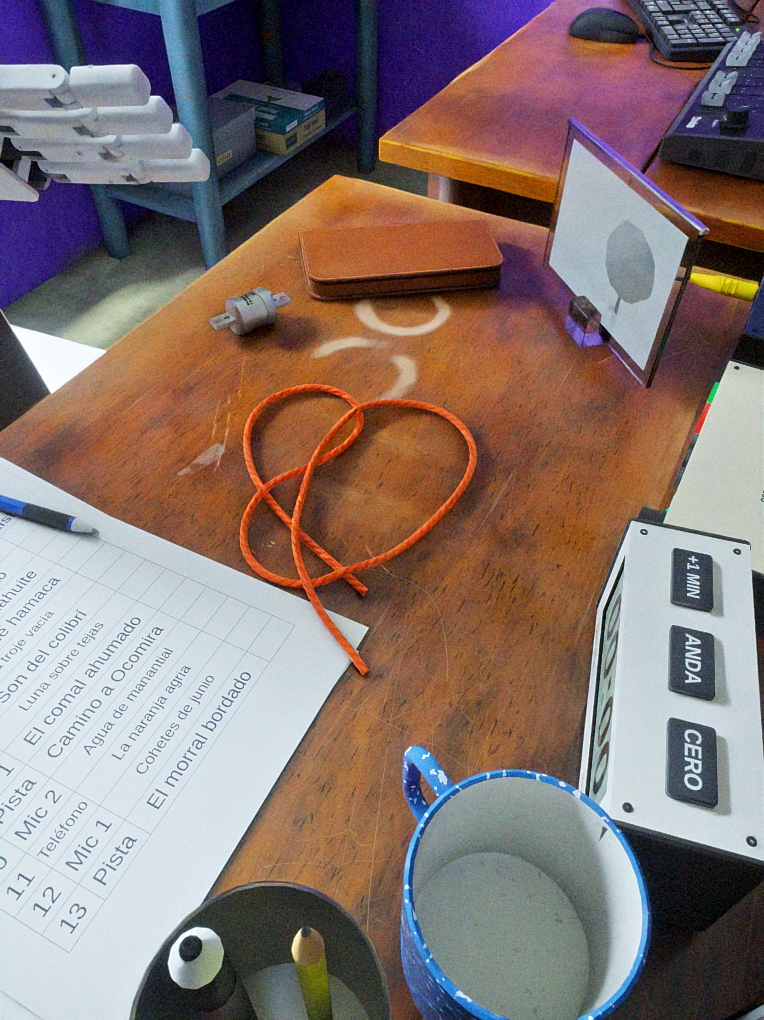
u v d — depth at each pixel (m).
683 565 0.356
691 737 0.299
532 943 0.321
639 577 0.355
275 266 0.681
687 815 0.282
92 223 2.094
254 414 0.538
